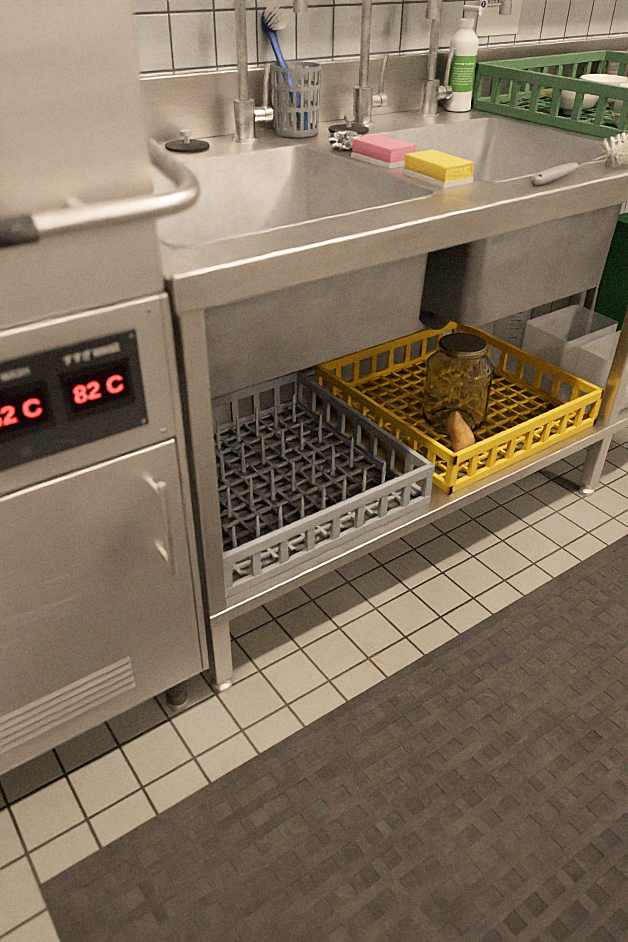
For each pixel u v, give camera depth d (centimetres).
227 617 133.9
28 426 90.0
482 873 117.3
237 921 111.1
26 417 89.3
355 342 129.8
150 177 84.7
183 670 130.8
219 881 115.8
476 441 178.1
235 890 114.8
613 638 157.0
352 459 165.6
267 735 137.5
